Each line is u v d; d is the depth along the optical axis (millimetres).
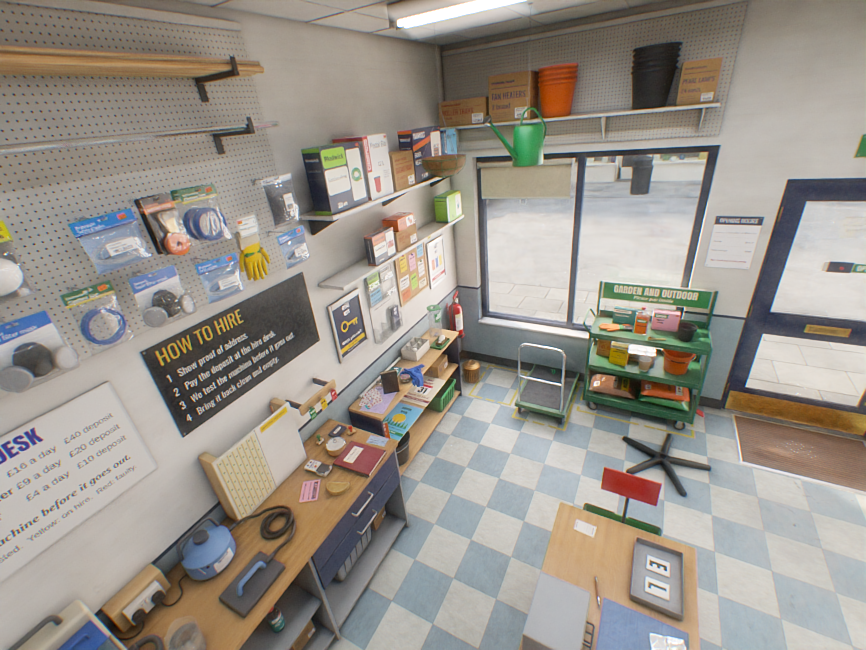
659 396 3634
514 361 4710
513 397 4270
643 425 3732
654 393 3647
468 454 3629
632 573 1835
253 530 2173
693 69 2638
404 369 3459
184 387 1945
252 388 2298
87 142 1275
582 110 3248
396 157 2760
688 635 1634
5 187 1305
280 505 2253
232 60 1638
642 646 1616
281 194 2021
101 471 1676
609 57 3015
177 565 2037
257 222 2150
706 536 2763
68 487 1582
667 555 1918
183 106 1743
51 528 1553
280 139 2225
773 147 2821
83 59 1238
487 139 3705
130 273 1657
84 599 1700
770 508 2896
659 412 3616
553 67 2967
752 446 3391
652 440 3563
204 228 1902
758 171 2917
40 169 1372
